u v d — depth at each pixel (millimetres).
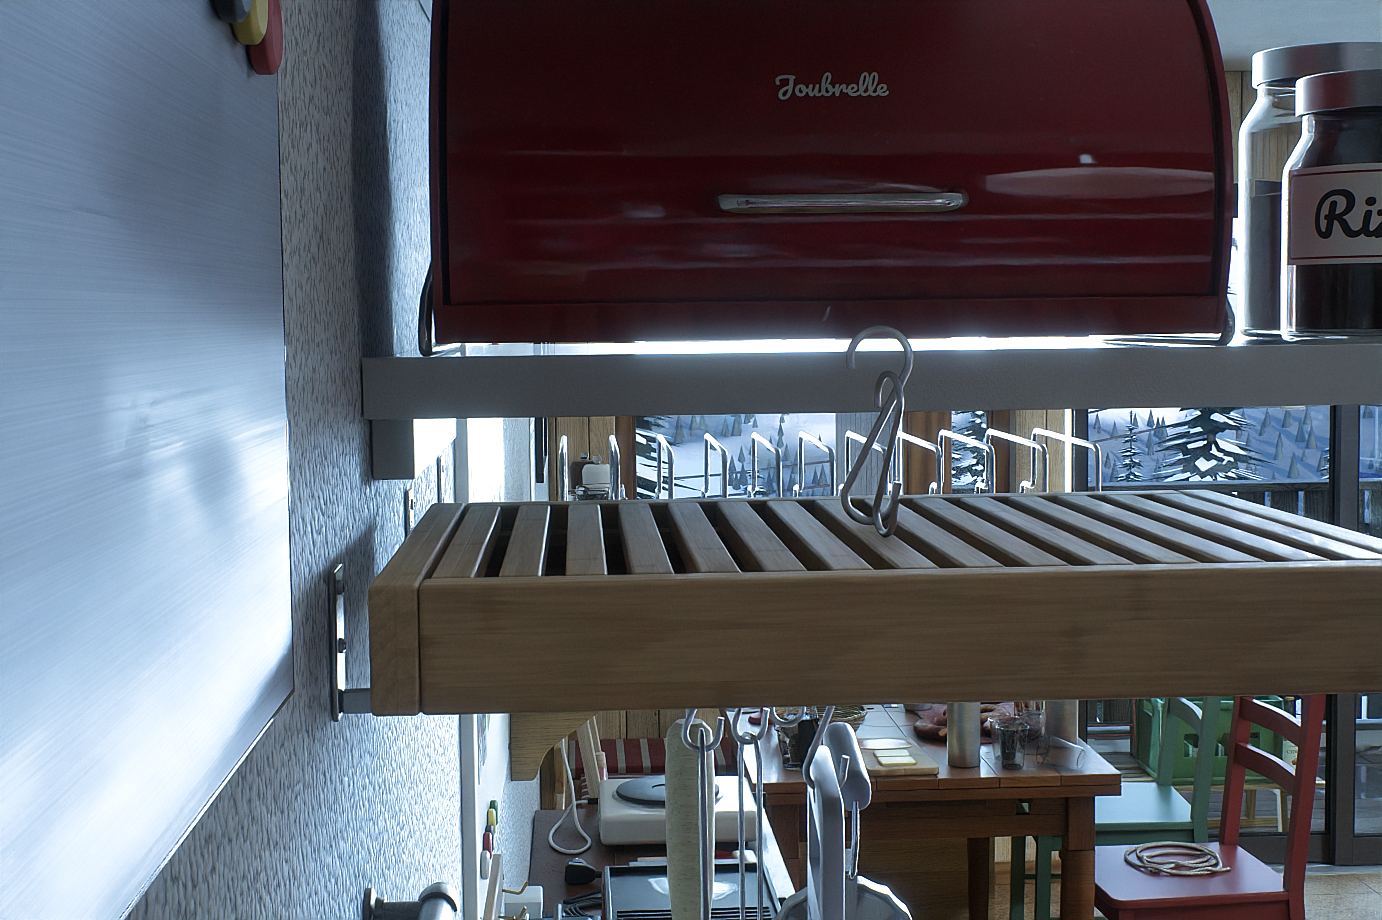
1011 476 5767
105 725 339
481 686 644
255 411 501
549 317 815
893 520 749
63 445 314
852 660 650
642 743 5539
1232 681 658
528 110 809
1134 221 821
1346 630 659
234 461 470
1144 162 820
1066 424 1188
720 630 647
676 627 646
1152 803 4979
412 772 1040
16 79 291
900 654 651
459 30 826
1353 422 5825
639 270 814
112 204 350
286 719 603
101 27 344
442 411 824
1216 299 829
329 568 711
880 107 818
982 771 4133
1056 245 821
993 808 4155
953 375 835
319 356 693
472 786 1442
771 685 649
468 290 812
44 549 302
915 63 826
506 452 2445
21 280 292
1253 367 842
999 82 824
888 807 4089
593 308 815
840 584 648
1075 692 656
